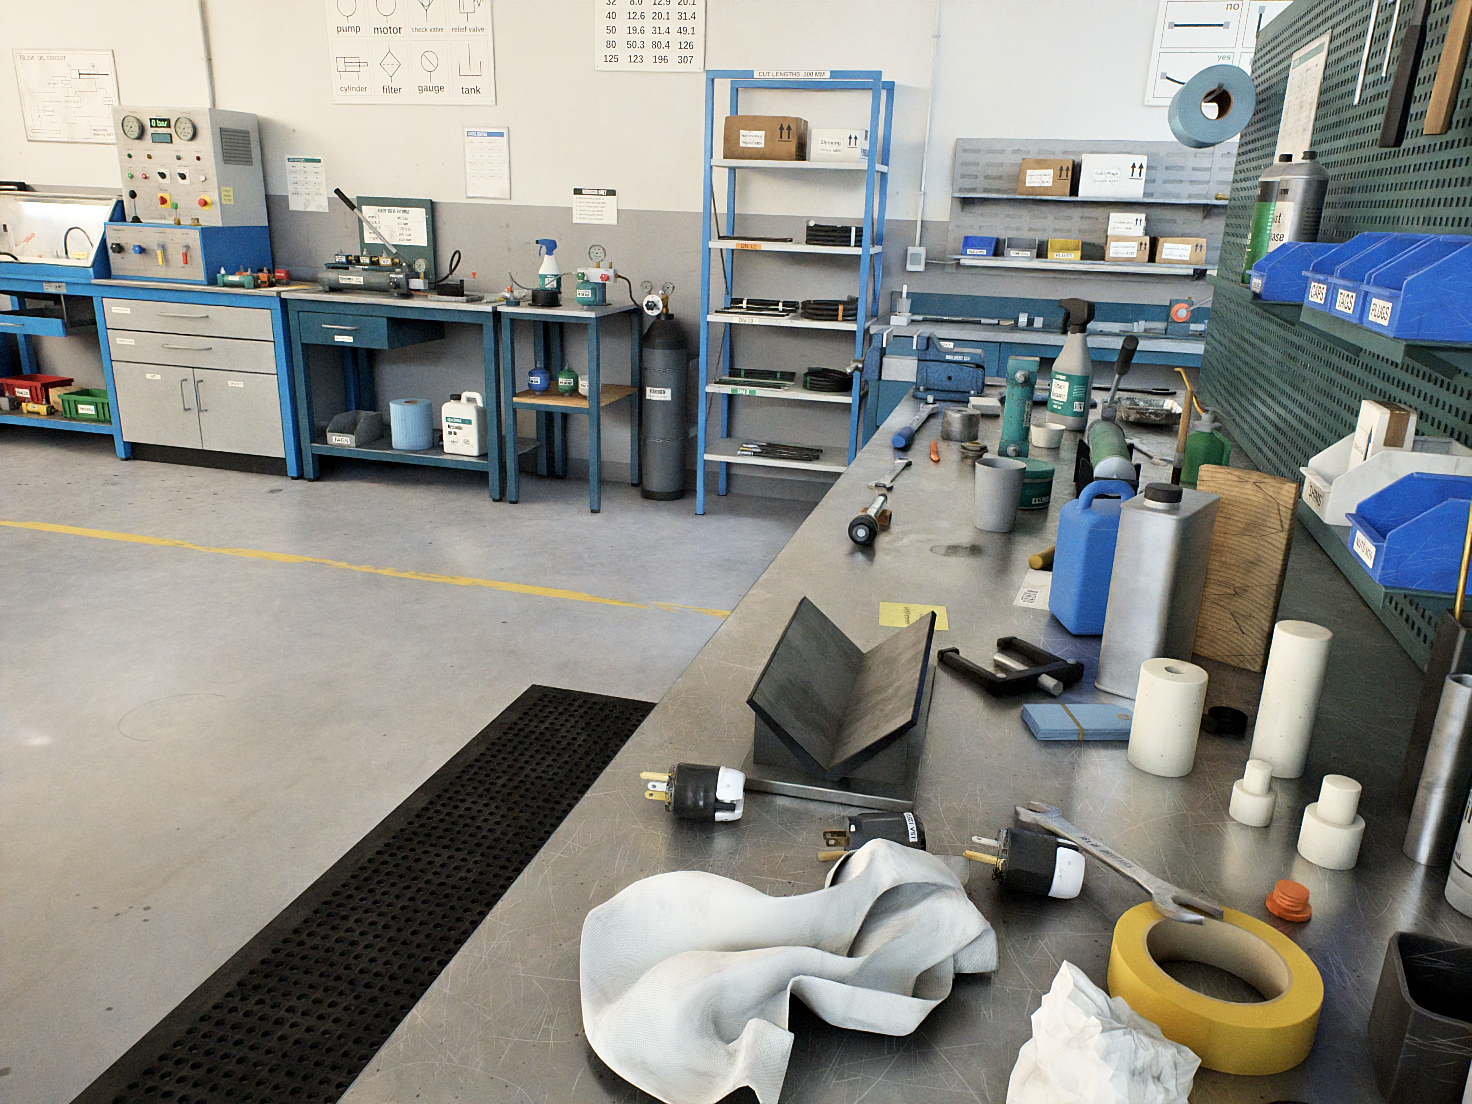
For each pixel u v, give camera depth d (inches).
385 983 75.73
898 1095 22.40
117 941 79.66
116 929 80.92
